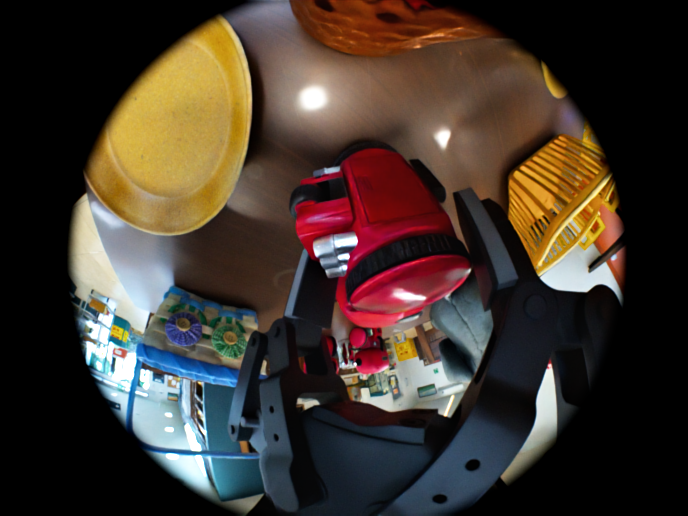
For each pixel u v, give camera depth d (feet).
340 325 1.220
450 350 0.878
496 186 0.417
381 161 0.246
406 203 0.188
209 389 4.500
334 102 0.230
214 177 0.270
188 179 0.257
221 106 0.175
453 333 0.832
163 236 0.353
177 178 0.243
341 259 0.208
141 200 0.222
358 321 0.350
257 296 0.714
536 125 0.218
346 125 0.270
